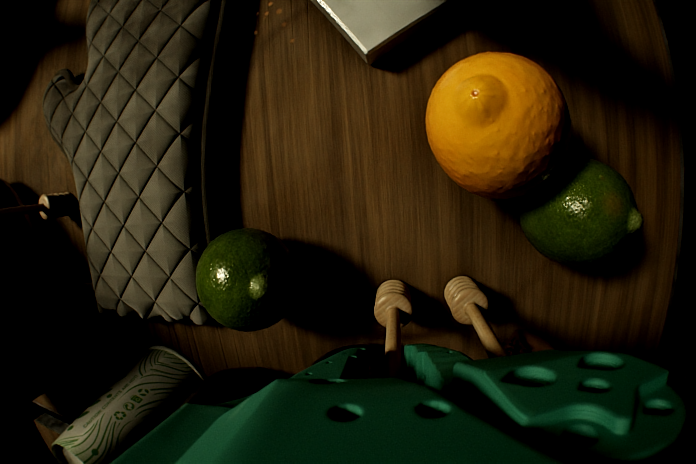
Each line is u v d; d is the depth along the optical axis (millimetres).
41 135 193
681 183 148
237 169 180
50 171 198
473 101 88
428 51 155
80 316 222
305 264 186
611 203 105
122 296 177
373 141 168
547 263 170
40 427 291
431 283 180
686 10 601
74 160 163
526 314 178
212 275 132
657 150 146
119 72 148
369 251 181
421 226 175
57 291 221
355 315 189
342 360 84
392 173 171
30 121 192
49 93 156
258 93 169
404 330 188
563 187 118
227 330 202
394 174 171
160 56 143
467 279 169
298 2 155
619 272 165
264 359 203
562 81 148
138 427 148
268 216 183
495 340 113
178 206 161
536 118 88
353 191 175
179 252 165
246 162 178
